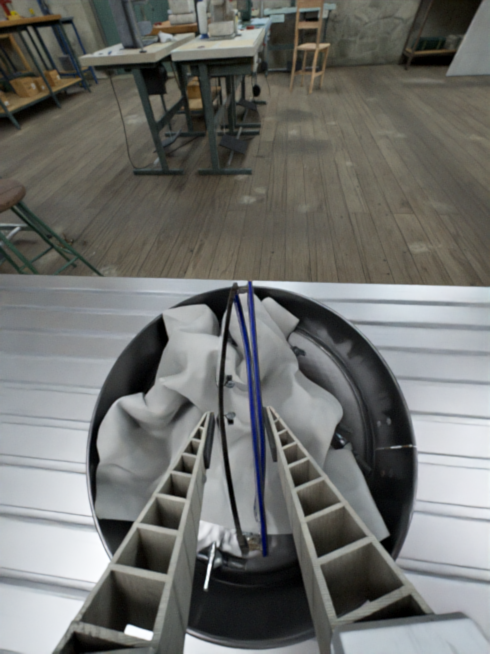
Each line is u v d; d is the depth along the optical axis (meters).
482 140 2.235
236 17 1.733
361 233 1.514
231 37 1.649
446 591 0.162
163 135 2.800
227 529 0.184
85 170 2.329
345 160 2.144
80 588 0.181
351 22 4.057
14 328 0.323
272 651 0.152
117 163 2.387
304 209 1.712
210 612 0.132
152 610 0.053
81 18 4.384
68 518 0.206
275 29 4.221
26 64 4.937
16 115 3.711
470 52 3.443
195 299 0.250
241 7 2.275
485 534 0.178
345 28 4.119
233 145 2.217
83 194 2.035
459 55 3.474
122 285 0.355
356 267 1.337
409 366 0.257
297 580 0.160
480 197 1.680
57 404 0.254
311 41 4.289
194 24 2.171
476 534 0.178
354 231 1.530
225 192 1.921
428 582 0.165
